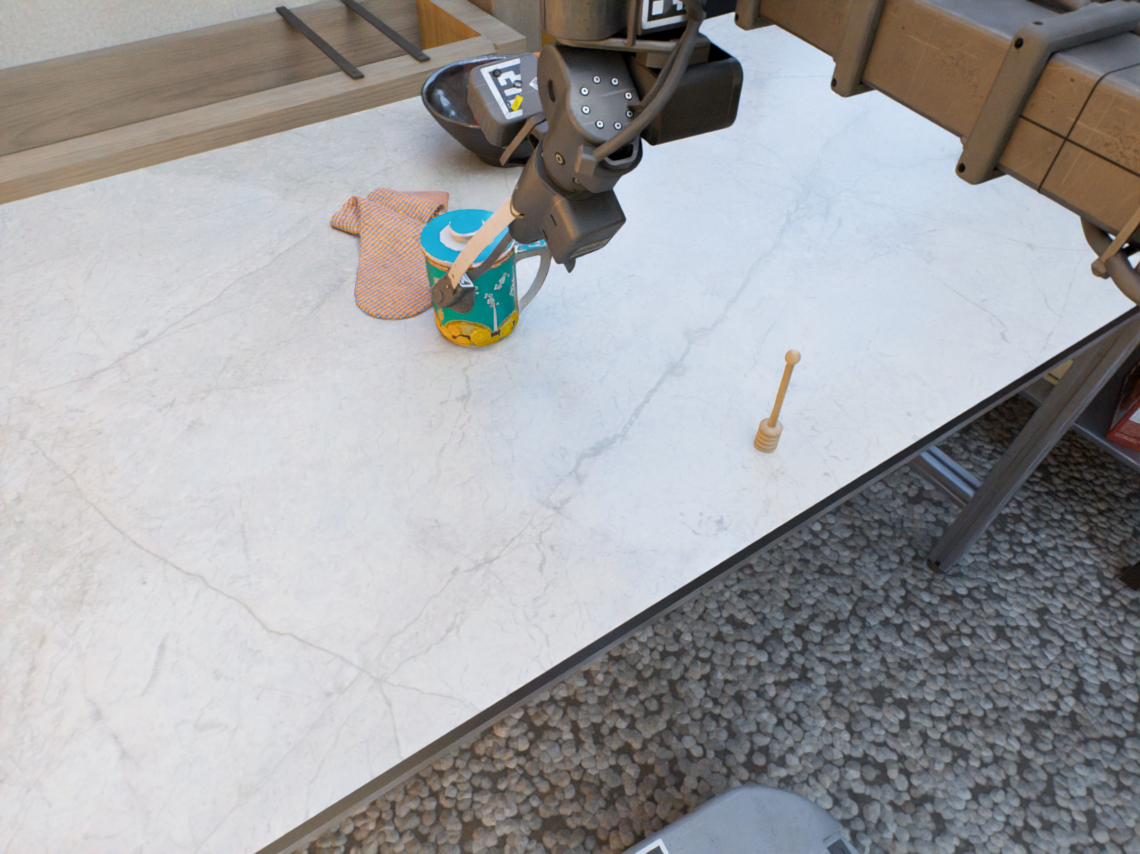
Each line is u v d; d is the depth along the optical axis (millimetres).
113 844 428
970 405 666
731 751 1183
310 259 798
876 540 1448
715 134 990
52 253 799
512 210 490
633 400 665
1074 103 241
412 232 807
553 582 543
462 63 935
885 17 294
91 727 472
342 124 996
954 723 1217
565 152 407
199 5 1568
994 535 1459
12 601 529
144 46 1445
